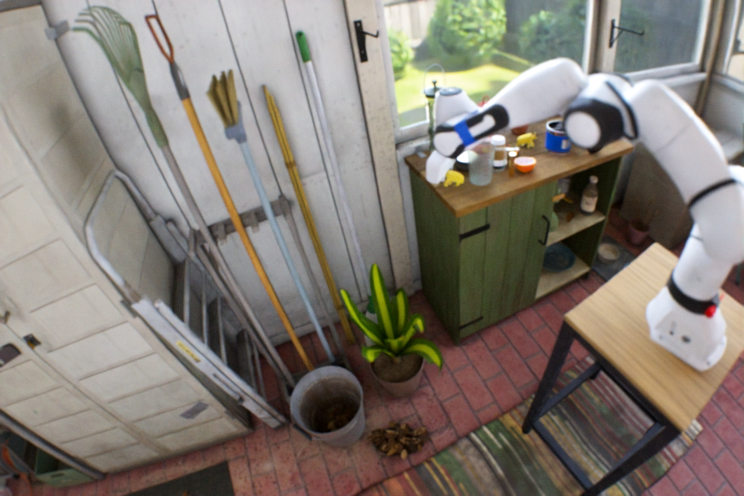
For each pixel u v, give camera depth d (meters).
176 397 1.153
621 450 1.188
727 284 1.621
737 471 0.968
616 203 2.257
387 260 1.771
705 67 1.828
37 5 0.646
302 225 1.479
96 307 0.836
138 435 1.209
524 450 1.281
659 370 0.681
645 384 0.667
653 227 1.936
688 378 0.648
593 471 1.159
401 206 1.578
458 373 1.588
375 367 1.474
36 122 0.624
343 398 1.531
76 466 1.198
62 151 0.724
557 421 1.339
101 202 0.849
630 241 1.972
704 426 1.151
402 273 1.825
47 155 0.655
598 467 1.165
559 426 1.322
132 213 1.075
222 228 1.041
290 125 1.220
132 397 1.075
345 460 1.364
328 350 1.495
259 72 1.075
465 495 1.196
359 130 1.328
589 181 1.587
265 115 1.166
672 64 1.801
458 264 1.324
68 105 0.786
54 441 1.059
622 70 1.690
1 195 0.579
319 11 1.028
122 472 1.355
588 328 0.798
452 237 1.283
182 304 1.130
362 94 1.228
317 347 1.795
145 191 1.142
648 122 0.549
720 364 0.646
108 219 0.899
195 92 1.031
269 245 1.474
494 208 1.209
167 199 1.193
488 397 1.480
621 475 0.817
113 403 1.058
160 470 1.367
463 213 1.154
